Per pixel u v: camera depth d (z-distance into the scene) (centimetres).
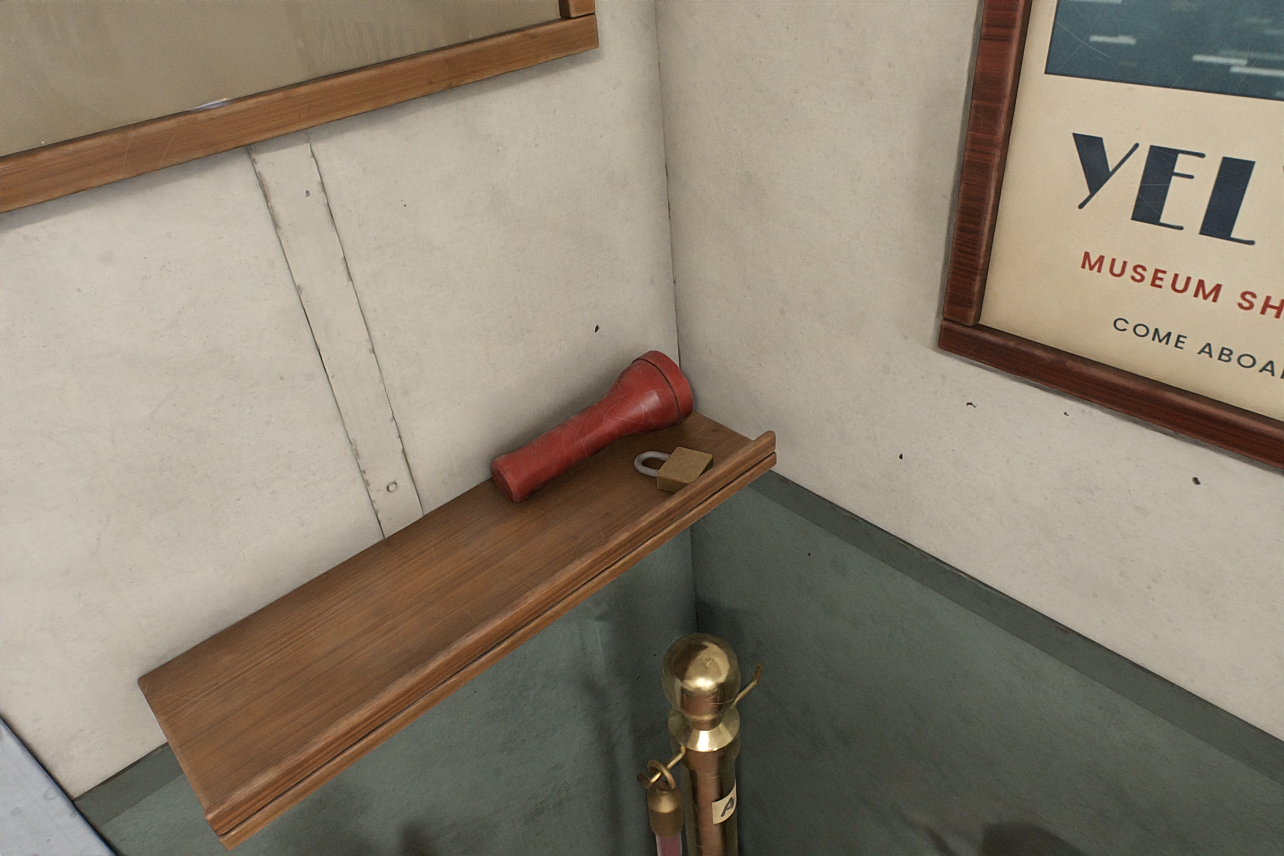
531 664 83.1
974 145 47.1
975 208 48.7
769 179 62.1
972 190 48.4
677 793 72.7
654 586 92.4
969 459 60.0
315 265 52.7
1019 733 68.7
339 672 54.3
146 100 43.1
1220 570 49.8
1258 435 42.8
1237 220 40.1
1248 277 40.8
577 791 97.9
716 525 88.6
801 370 68.6
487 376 65.6
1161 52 39.4
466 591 59.2
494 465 65.0
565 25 56.3
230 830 46.0
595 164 64.8
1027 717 67.2
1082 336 48.4
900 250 56.4
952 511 63.3
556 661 85.7
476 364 64.5
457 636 55.9
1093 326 47.6
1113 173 43.3
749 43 58.0
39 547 48.4
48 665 51.3
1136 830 63.9
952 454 60.9
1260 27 36.3
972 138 47.0
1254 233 39.8
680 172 68.8
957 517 63.2
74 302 44.9
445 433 65.0
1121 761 62.0
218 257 48.9
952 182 51.5
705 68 61.9
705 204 68.3
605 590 86.6
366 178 53.1
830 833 100.2
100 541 50.6
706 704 66.6
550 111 60.3
